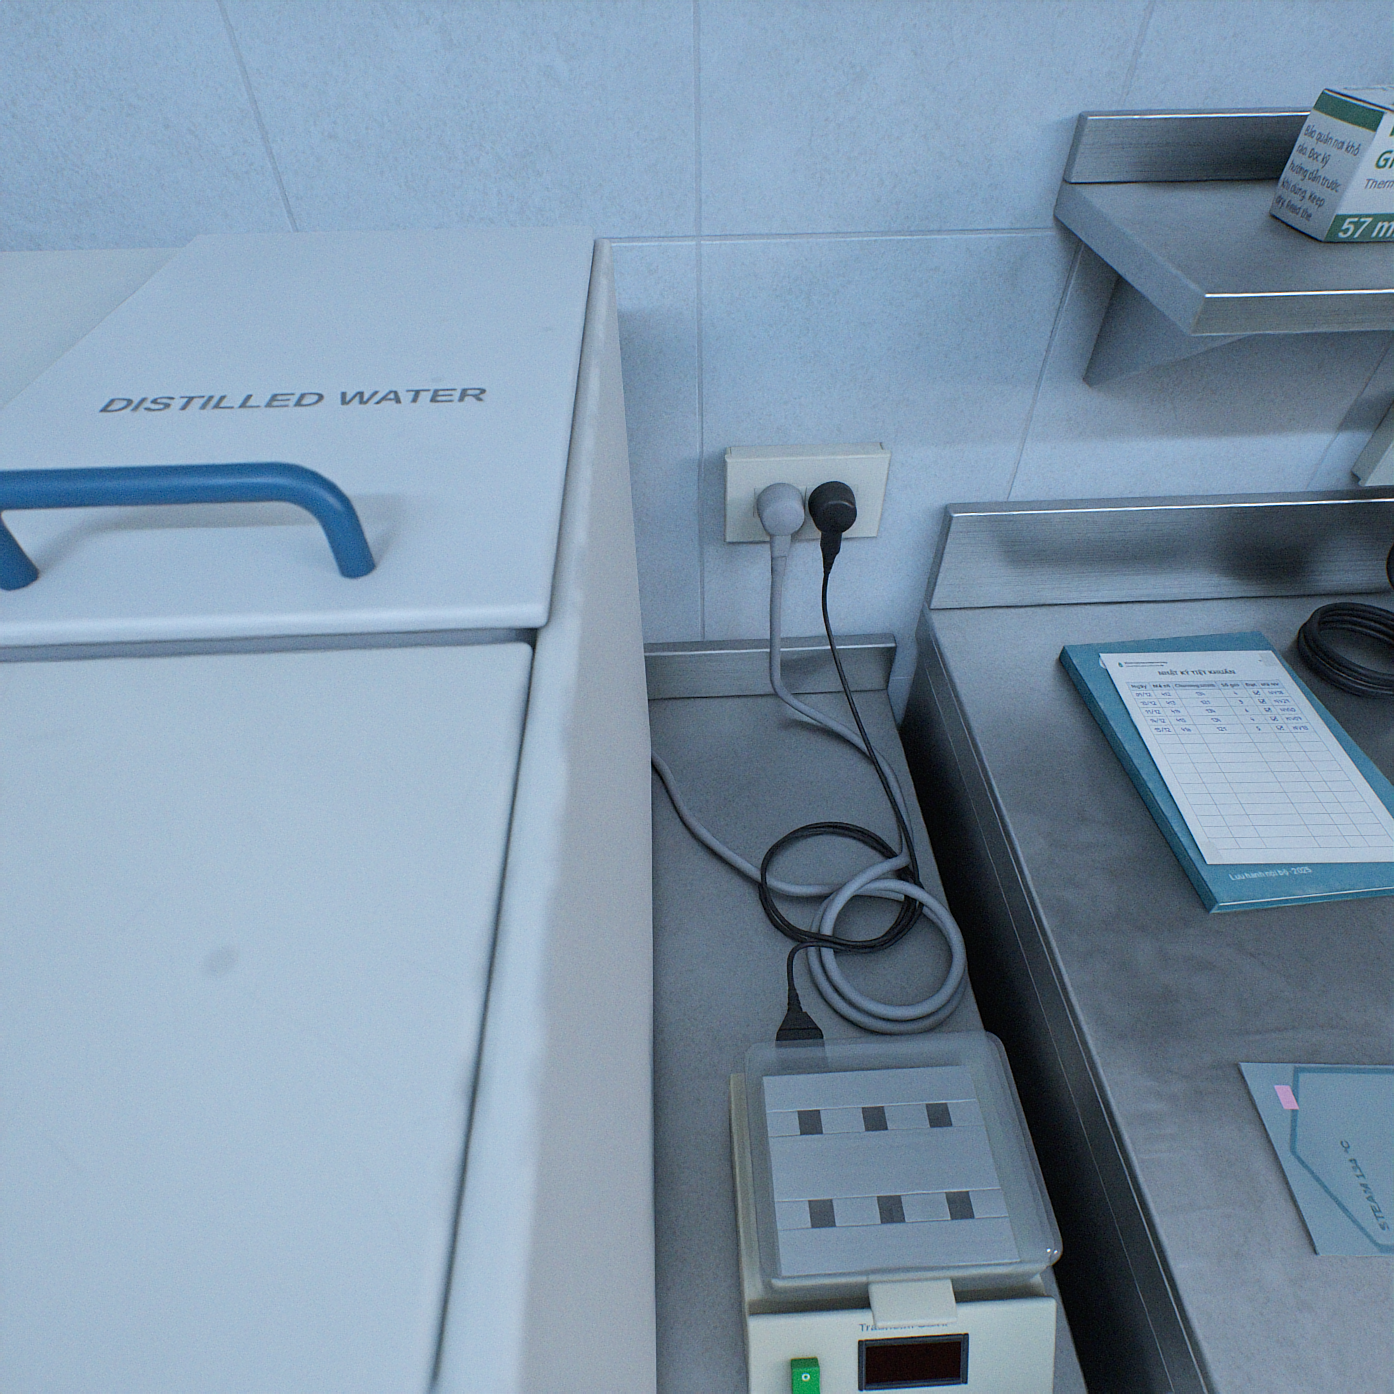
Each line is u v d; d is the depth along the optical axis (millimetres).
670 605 742
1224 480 677
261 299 360
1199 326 392
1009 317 574
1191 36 467
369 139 482
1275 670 660
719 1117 539
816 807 711
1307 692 644
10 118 466
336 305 355
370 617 213
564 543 248
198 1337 117
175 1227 126
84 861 172
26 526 241
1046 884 543
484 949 158
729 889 656
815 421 622
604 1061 240
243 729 197
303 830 177
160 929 161
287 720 199
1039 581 720
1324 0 458
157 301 360
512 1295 120
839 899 618
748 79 471
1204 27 464
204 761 190
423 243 410
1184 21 462
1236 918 525
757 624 763
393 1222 126
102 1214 127
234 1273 122
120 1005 150
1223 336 454
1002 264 549
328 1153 133
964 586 720
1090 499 679
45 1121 136
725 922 636
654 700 801
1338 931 518
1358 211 417
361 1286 121
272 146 482
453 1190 130
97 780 186
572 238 414
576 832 198
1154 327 517
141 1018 148
